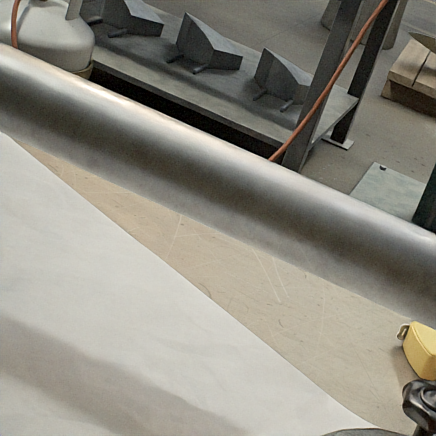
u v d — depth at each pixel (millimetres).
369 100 3831
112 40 2802
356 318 576
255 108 2703
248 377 478
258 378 480
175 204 411
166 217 608
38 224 542
